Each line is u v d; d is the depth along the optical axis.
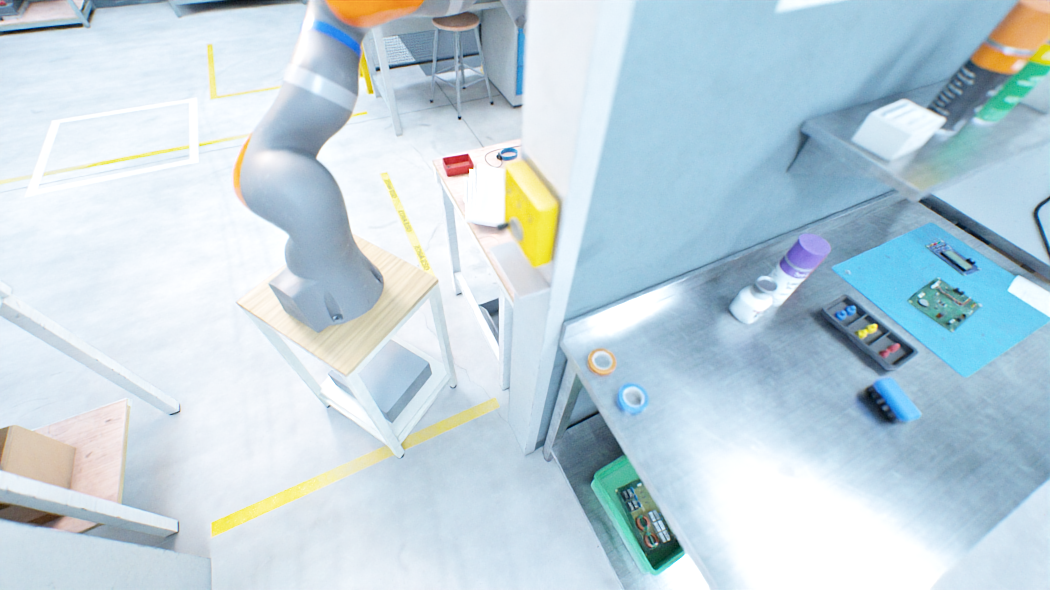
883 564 0.699
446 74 3.565
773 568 0.689
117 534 1.409
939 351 0.969
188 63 3.482
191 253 2.195
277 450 1.600
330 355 1.050
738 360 0.932
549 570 1.400
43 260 2.122
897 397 0.842
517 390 1.352
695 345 0.952
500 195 1.329
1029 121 0.776
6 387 1.705
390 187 2.600
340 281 1.041
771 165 0.815
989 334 1.006
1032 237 1.150
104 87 3.186
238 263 2.167
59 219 2.305
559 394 1.164
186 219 2.349
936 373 0.934
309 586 1.345
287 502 1.490
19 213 2.320
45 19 3.659
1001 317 1.041
